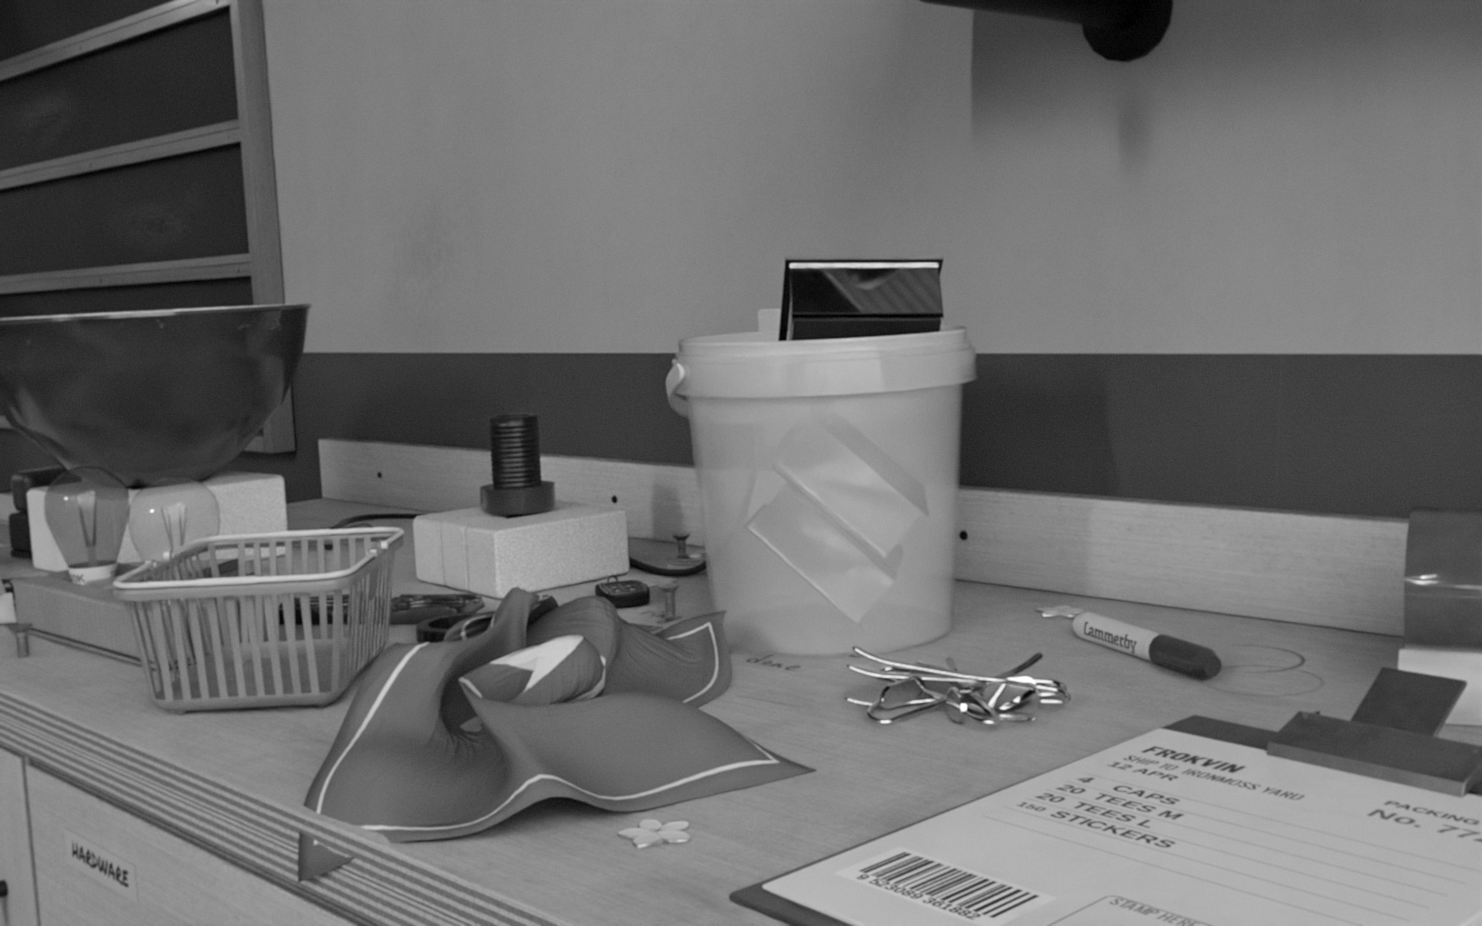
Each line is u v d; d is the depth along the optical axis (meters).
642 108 1.432
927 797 0.717
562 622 0.925
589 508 1.298
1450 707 0.712
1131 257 1.092
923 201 1.215
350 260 1.814
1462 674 0.800
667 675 0.944
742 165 1.350
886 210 1.242
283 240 1.917
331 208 1.831
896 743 0.800
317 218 1.855
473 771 0.769
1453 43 0.925
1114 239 1.100
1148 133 1.072
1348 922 0.549
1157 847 0.627
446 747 0.791
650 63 1.418
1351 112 0.972
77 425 1.337
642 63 1.426
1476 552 0.827
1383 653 0.929
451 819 0.713
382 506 1.778
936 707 0.862
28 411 1.345
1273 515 1.015
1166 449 1.088
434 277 1.697
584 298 1.520
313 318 1.886
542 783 0.689
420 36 1.668
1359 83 0.967
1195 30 1.040
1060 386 1.144
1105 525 1.105
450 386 1.697
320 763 0.815
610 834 0.689
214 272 1.991
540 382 1.583
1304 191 0.999
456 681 0.828
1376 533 0.968
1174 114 1.057
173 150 2.036
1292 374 1.017
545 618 0.936
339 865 0.713
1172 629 1.014
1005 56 1.148
